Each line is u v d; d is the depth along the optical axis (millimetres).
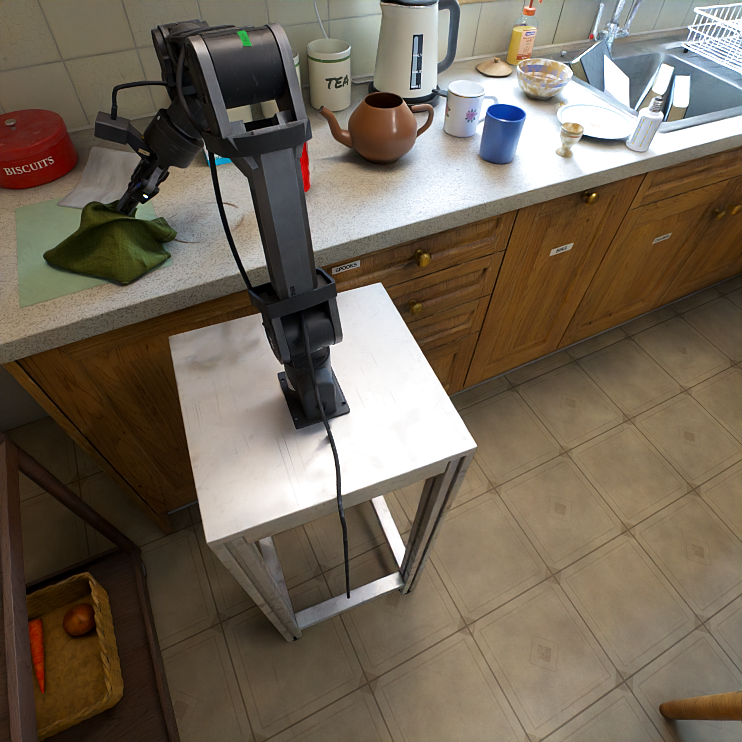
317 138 1043
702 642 1257
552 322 1532
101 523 1076
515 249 1132
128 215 757
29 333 680
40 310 708
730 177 1346
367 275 979
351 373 710
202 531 1413
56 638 1111
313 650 1231
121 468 1069
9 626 605
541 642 1253
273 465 616
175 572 1339
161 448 1087
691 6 1562
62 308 712
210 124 426
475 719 1146
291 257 496
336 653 1228
